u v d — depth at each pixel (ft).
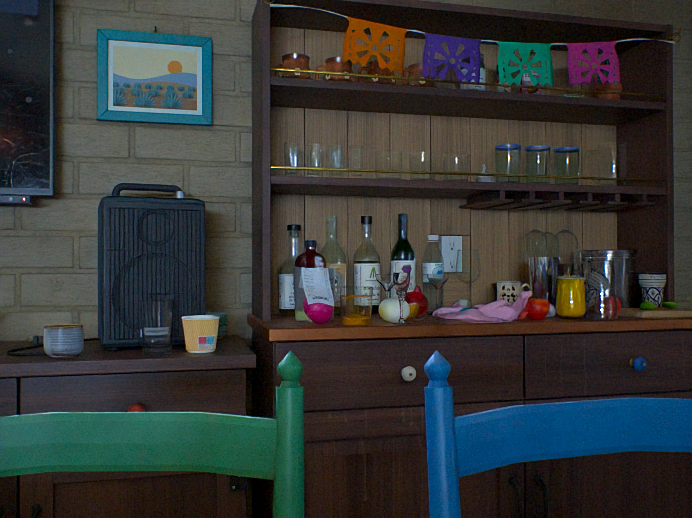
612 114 6.948
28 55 5.852
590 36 6.890
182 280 5.375
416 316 6.171
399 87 6.068
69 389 4.740
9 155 5.808
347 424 5.160
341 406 5.150
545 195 6.707
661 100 6.817
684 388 5.904
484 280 7.104
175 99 6.374
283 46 6.607
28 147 5.845
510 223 7.184
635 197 6.802
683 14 7.811
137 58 6.292
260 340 5.863
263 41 5.756
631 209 7.268
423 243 6.942
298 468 2.289
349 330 5.111
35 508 4.646
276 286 6.567
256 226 6.161
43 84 5.880
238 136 6.557
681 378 5.897
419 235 6.932
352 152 6.767
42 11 5.883
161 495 4.911
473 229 7.079
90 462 2.380
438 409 2.299
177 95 6.379
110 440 2.379
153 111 6.325
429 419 2.316
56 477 4.713
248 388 6.545
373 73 6.307
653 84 6.932
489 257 7.121
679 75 7.789
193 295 5.423
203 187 6.459
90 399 4.773
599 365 5.700
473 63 6.117
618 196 6.628
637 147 7.173
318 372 5.109
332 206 6.711
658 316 5.932
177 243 5.385
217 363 4.933
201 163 6.469
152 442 2.379
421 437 5.332
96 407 4.782
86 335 6.189
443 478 2.271
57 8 6.168
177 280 5.382
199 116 6.397
